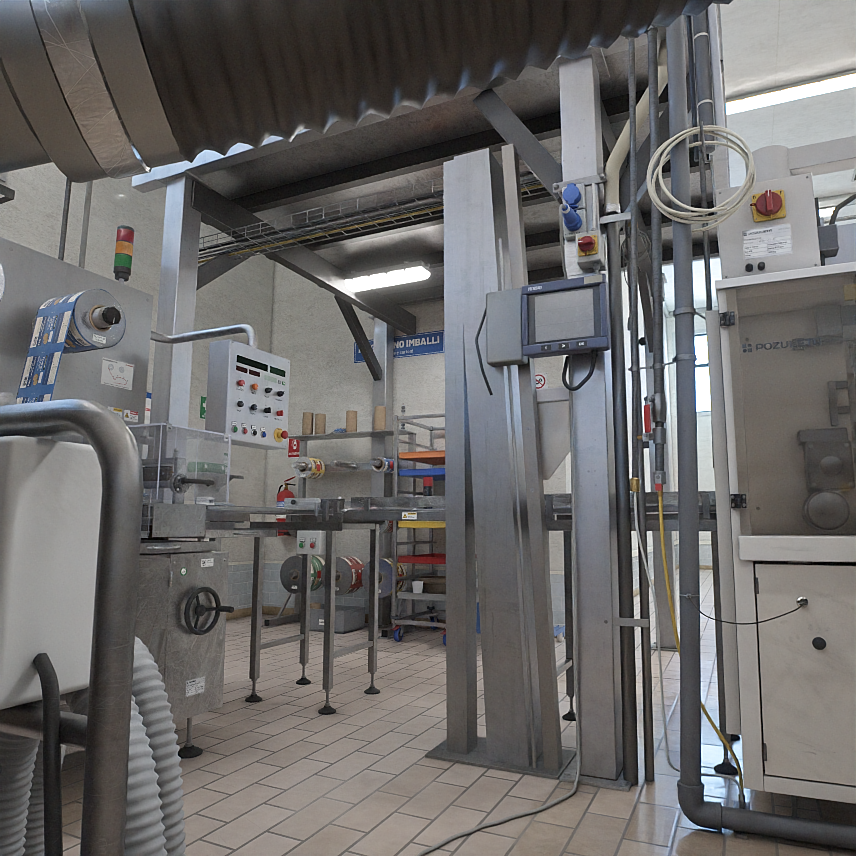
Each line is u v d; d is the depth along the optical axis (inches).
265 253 154.65
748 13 206.80
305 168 136.87
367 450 223.55
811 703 65.37
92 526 18.19
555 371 198.39
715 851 63.89
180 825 19.69
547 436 94.94
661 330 80.28
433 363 216.90
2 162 9.66
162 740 19.84
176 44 8.87
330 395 233.22
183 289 128.78
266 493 239.92
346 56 9.44
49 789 14.94
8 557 15.91
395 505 113.24
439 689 128.78
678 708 115.10
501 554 91.52
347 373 231.29
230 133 10.17
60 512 17.29
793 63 229.37
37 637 16.46
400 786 80.60
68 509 17.52
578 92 95.82
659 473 77.88
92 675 15.12
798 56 225.74
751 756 67.04
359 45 9.50
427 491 116.32
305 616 134.19
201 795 77.02
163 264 129.86
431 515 108.57
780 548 67.53
